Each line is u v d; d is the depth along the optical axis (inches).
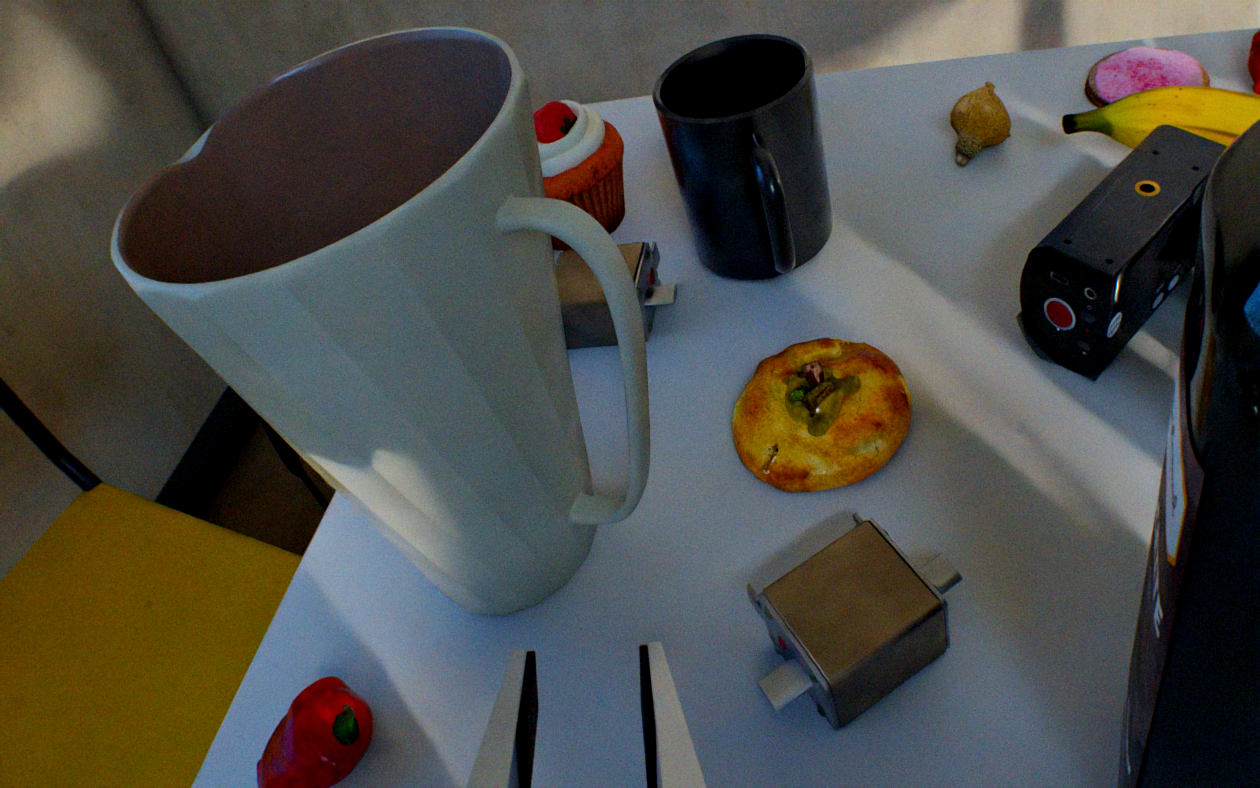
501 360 12.00
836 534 15.01
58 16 52.72
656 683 8.07
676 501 16.25
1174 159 15.95
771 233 17.35
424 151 14.36
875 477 15.62
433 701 14.52
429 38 13.38
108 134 56.13
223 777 14.34
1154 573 8.73
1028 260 15.56
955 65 24.22
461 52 13.18
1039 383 16.18
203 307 9.83
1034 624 13.12
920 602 12.52
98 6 55.51
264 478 63.50
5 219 49.19
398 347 10.77
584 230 10.70
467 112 13.69
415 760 13.86
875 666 12.30
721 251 19.61
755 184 18.28
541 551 14.60
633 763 13.08
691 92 20.00
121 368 56.46
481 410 12.11
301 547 58.11
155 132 59.77
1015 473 15.00
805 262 19.77
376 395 11.09
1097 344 15.33
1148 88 20.89
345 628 15.92
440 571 14.39
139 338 57.92
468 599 15.09
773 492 15.90
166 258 12.02
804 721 12.94
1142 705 9.15
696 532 15.68
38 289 51.06
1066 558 13.72
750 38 19.59
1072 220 15.40
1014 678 12.64
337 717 13.57
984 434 15.70
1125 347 16.27
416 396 11.37
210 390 63.61
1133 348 16.21
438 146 14.26
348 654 15.52
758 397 16.53
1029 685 12.52
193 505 61.45
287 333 10.17
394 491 12.55
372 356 10.68
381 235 9.76
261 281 9.60
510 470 13.14
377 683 14.99
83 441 53.50
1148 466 14.47
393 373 10.98
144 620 31.67
